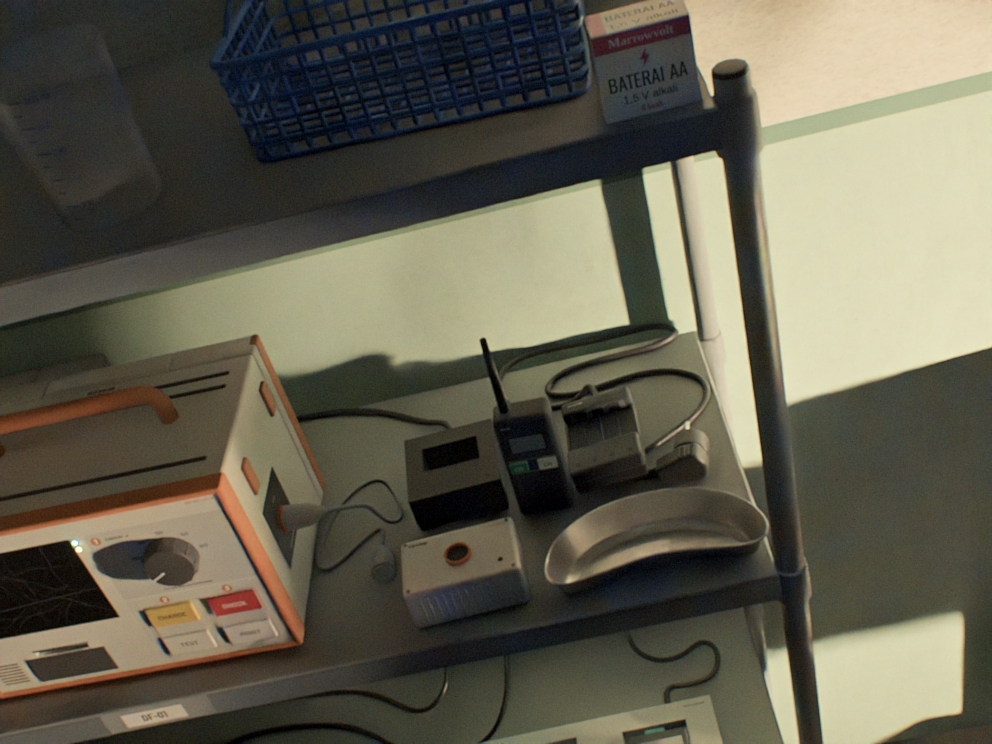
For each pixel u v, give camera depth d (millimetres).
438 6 1002
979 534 1574
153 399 1018
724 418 1176
